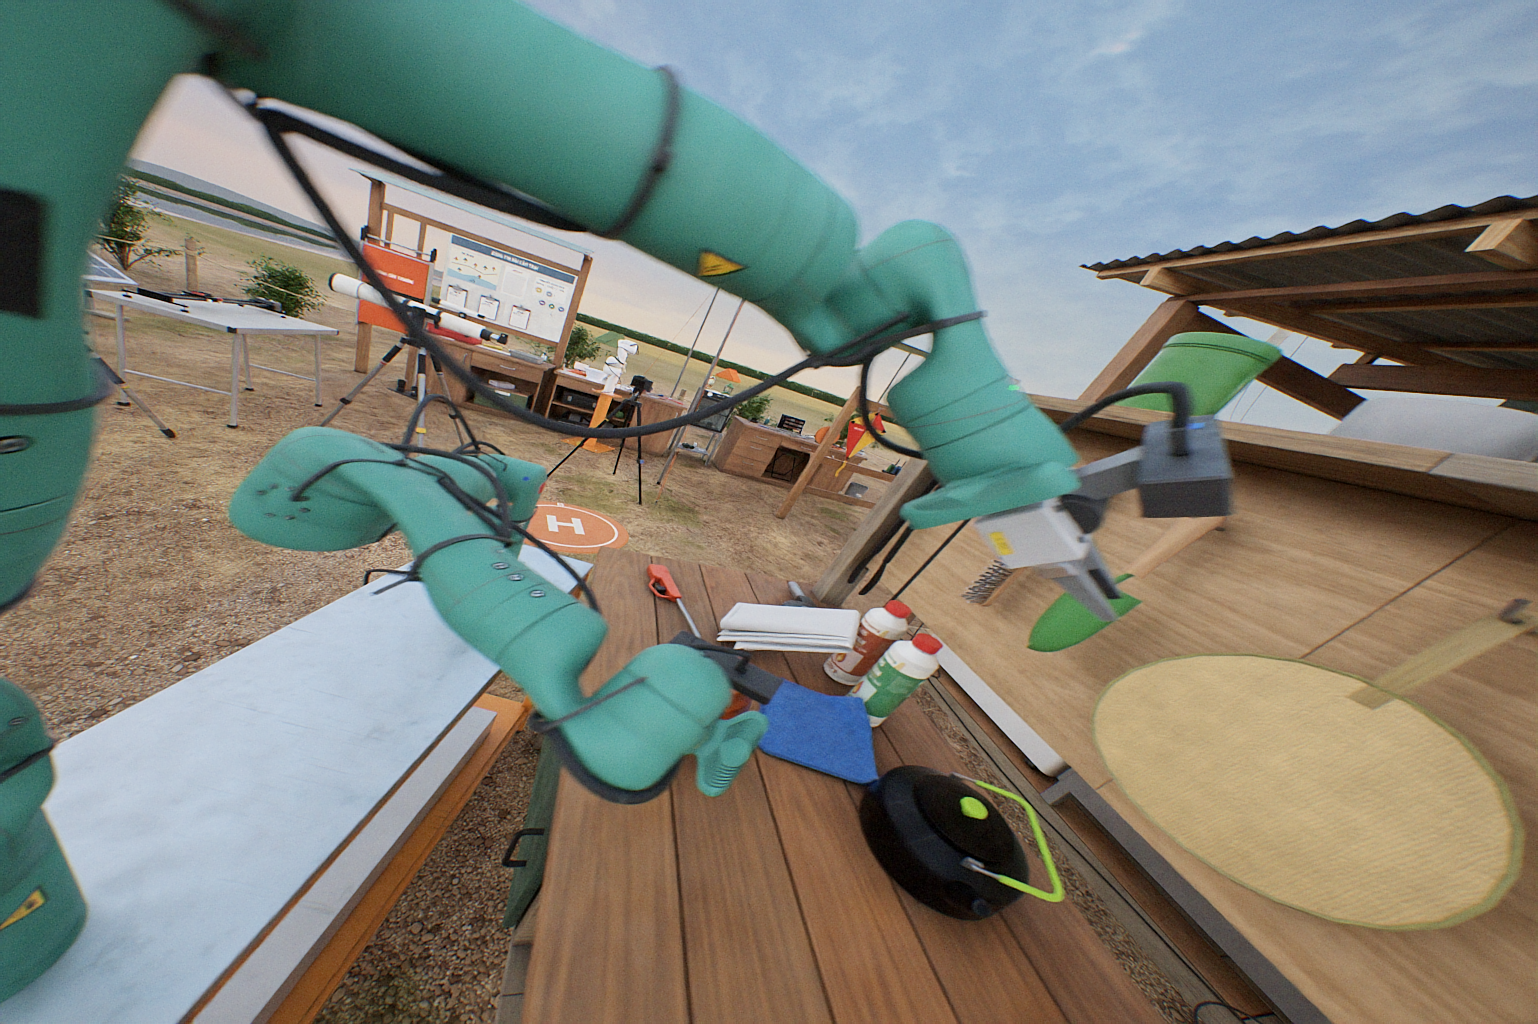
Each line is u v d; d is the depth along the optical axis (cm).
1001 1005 42.9
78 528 160.1
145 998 31.7
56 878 29.6
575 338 698.8
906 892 50.4
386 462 33.3
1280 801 39.6
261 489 31.0
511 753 129.4
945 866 48.4
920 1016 40.1
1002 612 74.0
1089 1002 45.4
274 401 331.1
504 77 15.1
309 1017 68.0
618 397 485.6
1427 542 40.1
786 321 25.8
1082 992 46.1
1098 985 47.2
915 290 24.9
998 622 74.0
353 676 60.5
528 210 20.0
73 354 12.6
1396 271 148.4
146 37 9.1
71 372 12.9
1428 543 40.0
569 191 17.7
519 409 23.3
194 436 246.9
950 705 221.0
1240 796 41.7
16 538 15.1
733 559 310.6
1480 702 35.5
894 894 49.8
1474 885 31.1
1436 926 31.7
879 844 52.8
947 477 30.1
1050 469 23.1
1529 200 102.5
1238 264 168.2
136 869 37.5
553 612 28.7
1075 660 62.1
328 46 13.9
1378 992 35.3
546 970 35.7
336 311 868.0
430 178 18.1
